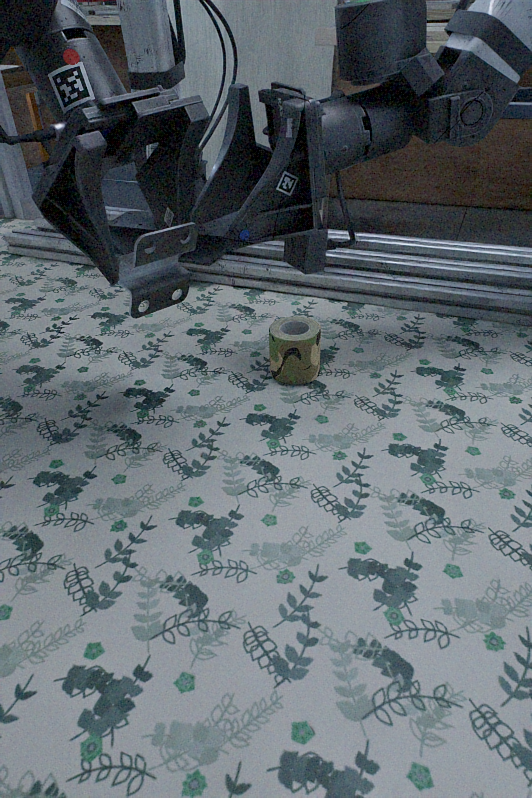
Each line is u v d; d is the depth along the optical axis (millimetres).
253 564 404
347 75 506
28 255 889
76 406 565
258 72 2959
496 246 784
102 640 361
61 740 315
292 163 466
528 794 288
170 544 421
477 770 297
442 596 379
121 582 395
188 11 2983
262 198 481
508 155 3176
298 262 569
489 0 492
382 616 368
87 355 644
